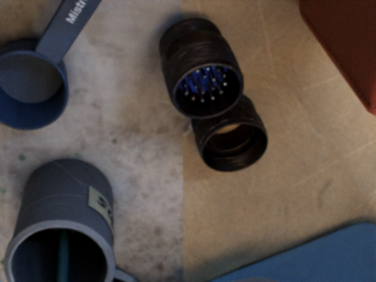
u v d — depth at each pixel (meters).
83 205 0.380
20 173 0.420
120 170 0.422
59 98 0.390
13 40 0.390
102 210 0.388
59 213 0.369
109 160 0.420
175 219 0.436
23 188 0.423
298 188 0.431
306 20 0.373
